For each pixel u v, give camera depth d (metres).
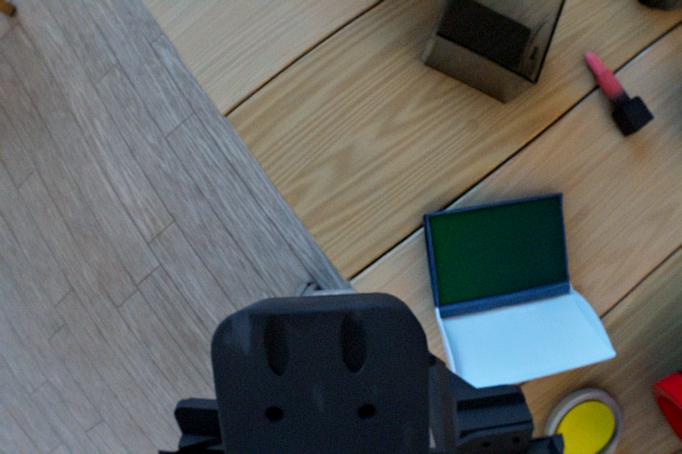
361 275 0.370
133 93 1.127
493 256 0.350
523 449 0.152
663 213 0.349
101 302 1.167
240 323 0.094
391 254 0.367
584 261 0.357
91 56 1.130
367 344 0.092
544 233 0.347
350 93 0.362
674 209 0.348
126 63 1.124
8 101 1.156
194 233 1.136
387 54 0.359
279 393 0.093
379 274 0.369
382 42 0.358
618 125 0.345
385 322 0.092
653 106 0.344
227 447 0.092
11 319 1.196
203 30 0.366
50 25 1.133
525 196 0.358
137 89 1.125
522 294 0.345
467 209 0.348
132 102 1.128
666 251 0.351
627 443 0.363
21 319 1.194
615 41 0.344
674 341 0.355
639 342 0.357
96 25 1.124
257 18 0.363
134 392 1.177
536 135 0.357
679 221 0.348
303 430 0.092
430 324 0.368
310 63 0.363
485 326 0.337
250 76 0.366
